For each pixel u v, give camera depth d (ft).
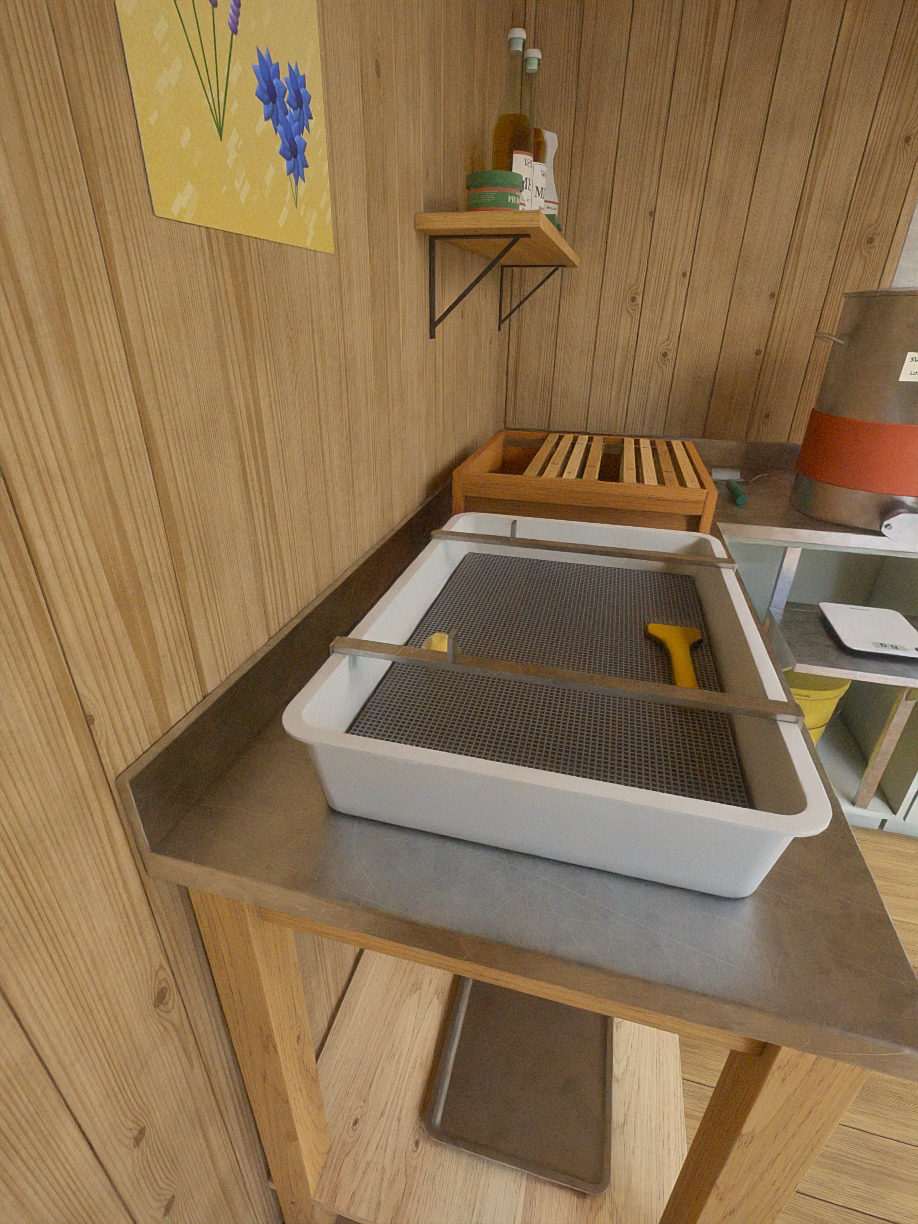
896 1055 1.212
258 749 1.997
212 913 1.780
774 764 1.565
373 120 2.441
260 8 1.661
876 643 3.938
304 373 2.162
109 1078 1.629
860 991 1.301
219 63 1.533
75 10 1.151
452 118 3.402
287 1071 2.172
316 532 2.413
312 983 2.996
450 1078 3.046
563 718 1.942
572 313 5.671
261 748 2.002
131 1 1.259
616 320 5.602
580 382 5.922
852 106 4.556
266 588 2.096
